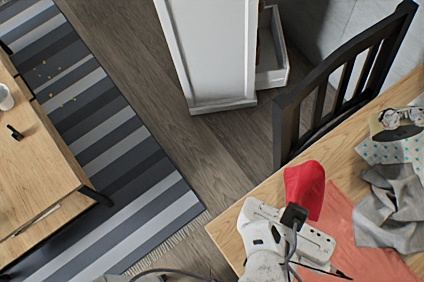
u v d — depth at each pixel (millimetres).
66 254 1739
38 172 1414
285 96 906
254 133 1856
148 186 1806
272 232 730
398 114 911
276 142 1091
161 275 1631
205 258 1699
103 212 1784
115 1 2132
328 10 1570
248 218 804
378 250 956
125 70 2004
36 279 1716
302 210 763
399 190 959
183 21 1272
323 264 789
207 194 1782
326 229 978
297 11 1769
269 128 1859
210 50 1445
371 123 976
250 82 1701
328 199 1000
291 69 1944
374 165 1004
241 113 1891
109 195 1806
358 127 1053
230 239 987
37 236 1631
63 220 1644
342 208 991
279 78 1784
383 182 983
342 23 1544
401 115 915
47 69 2026
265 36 1920
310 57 1918
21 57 2057
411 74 1088
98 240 1748
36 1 2156
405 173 1005
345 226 978
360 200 994
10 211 1378
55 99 1972
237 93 1801
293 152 1220
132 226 1756
